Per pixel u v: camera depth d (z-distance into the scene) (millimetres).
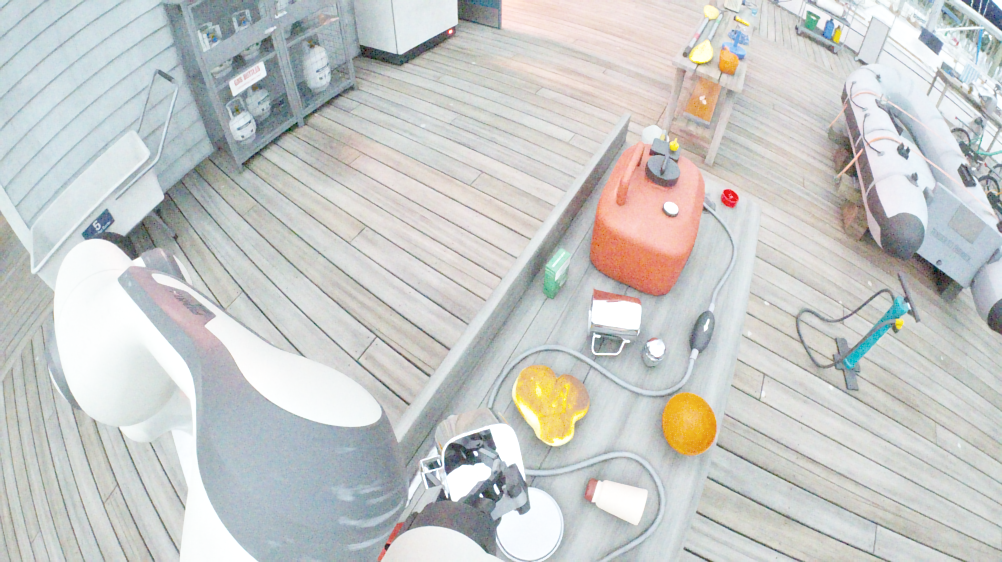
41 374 1270
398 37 3222
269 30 2202
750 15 3491
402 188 2390
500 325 887
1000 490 1106
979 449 1316
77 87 1396
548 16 4456
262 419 117
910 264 2264
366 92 3156
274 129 2600
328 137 2721
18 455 920
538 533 610
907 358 1751
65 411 1204
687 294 979
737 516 1319
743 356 1780
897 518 1198
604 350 873
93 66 1455
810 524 1262
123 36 1585
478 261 2067
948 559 989
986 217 1626
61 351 163
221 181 2400
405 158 2575
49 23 1031
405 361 1698
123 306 166
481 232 2194
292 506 107
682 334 905
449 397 767
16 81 937
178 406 536
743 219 1171
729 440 1522
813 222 2440
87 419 1229
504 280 851
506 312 890
